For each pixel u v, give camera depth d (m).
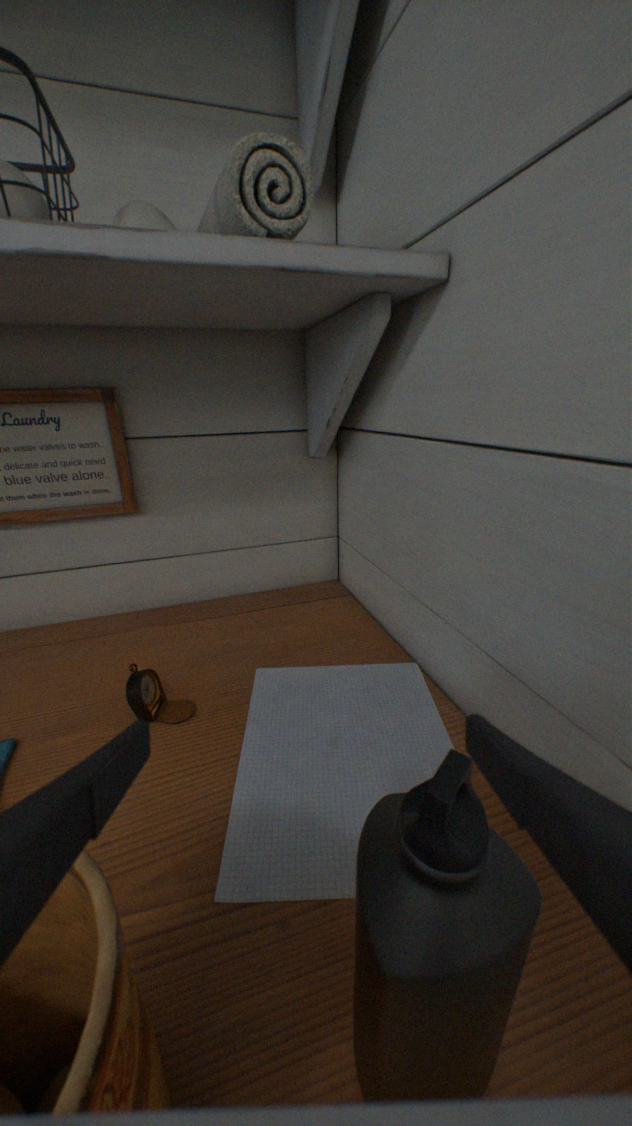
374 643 0.601
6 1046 0.186
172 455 0.653
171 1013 0.241
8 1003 0.180
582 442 0.286
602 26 0.238
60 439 0.593
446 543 0.455
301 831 0.340
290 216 0.352
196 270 0.340
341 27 0.425
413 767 0.396
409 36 0.399
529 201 0.300
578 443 0.289
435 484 0.460
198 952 0.267
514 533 0.357
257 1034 0.232
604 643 0.290
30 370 0.559
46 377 0.567
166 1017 0.239
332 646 0.596
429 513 0.479
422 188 0.411
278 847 0.328
